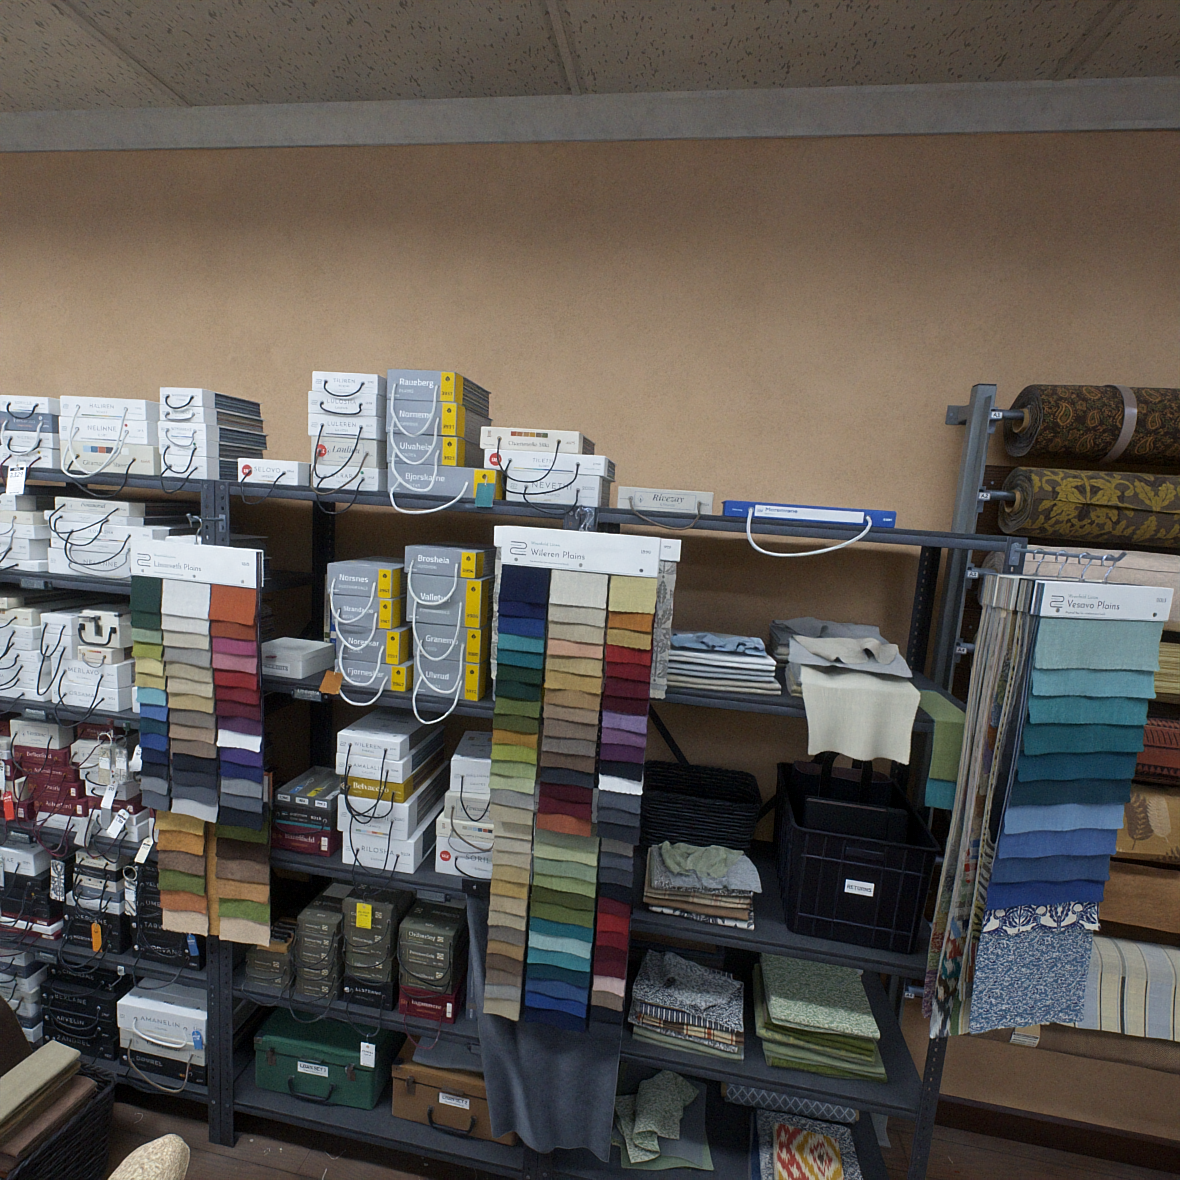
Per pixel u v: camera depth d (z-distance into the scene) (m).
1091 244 1.608
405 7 1.437
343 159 1.894
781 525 1.298
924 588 1.692
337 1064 1.699
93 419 1.552
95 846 1.672
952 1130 1.923
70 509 1.604
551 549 1.262
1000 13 1.338
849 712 1.300
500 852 1.410
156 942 1.712
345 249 1.926
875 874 1.377
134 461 1.545
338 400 1.441
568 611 1.272
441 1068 1.670
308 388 1.999
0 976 1.826
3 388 2.181
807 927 1.428
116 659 1.639
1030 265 1.635
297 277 1.961
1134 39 1.382
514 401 1.897
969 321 1.674
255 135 1.906
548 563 1.266
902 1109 1.404
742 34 1.447
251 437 1.667
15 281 2.124
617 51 1.529
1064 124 1.574
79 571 1.605
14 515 1.621
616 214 1.786
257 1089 1.746
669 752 1.949
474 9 1.429
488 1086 1.518
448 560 1.443
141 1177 0.703
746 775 1.800
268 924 1.584
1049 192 1.609
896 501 1.756
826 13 1.370
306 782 1.734
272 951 1.677
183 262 2.017
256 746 1.455
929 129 1.624
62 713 1.648
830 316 1.727
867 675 1.349
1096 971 1.638
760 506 1.329
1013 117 1.583
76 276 2.084
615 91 1.676
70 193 2.052
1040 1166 1.832
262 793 1.474
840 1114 1.730
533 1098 1.506
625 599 1.243
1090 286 1.619
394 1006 1.629
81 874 1.726
